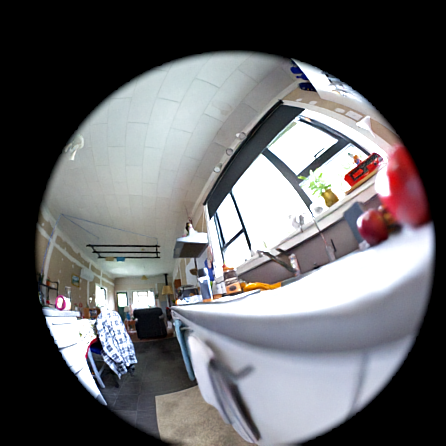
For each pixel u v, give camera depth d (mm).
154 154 947
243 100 526
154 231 2594
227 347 154
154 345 1656
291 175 717
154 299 5608
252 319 78
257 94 441
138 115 342
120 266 3596
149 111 369
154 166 1125
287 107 435
